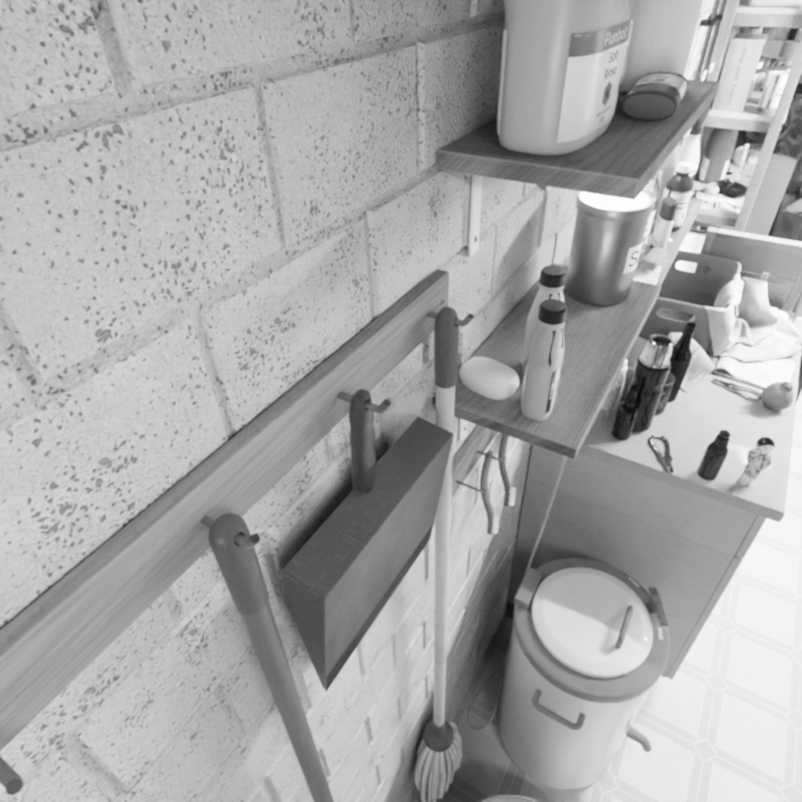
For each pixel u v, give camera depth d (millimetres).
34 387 295
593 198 891
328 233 469
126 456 355
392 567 662
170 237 334
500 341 873
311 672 699
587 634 1250
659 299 1571
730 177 2764
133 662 417
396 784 1318
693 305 1537
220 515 422
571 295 969
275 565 558
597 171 501
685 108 679
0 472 289
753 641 1867
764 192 3139
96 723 405
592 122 540
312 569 506
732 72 2167
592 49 486
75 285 294
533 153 541
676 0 686
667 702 1724
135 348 338
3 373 274
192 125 324
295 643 641
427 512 703
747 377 1533
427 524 734
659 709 1709
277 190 403
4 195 253
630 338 871
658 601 1298
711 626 1911
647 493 1343
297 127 395
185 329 364
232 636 524
